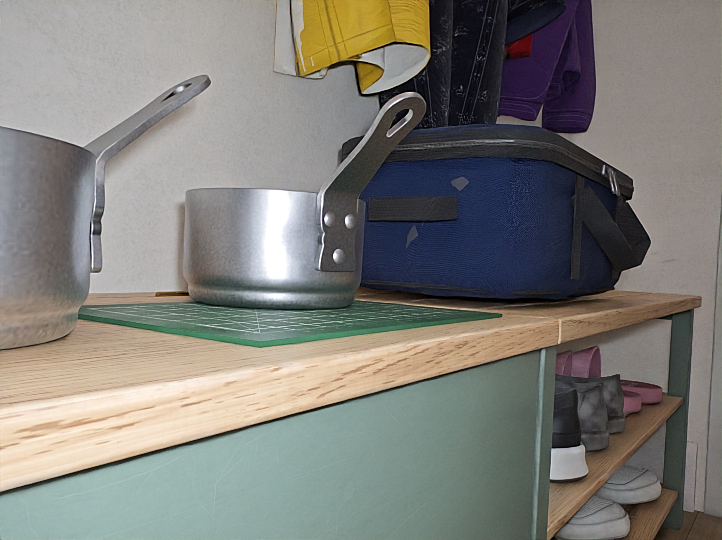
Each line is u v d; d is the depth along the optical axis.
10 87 0.509
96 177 0.304
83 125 0.561
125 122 0.340
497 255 0.579
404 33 0.697
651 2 1.398
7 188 0.227
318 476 0.282
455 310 0.509
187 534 0.222
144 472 0.206
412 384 0.347
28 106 0.522
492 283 0.584
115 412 0.180
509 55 1.155
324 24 0.655
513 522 0.486
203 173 0.675
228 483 0.237
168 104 0.337
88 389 0.182
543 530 0.546
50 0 0.532
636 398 1.058
